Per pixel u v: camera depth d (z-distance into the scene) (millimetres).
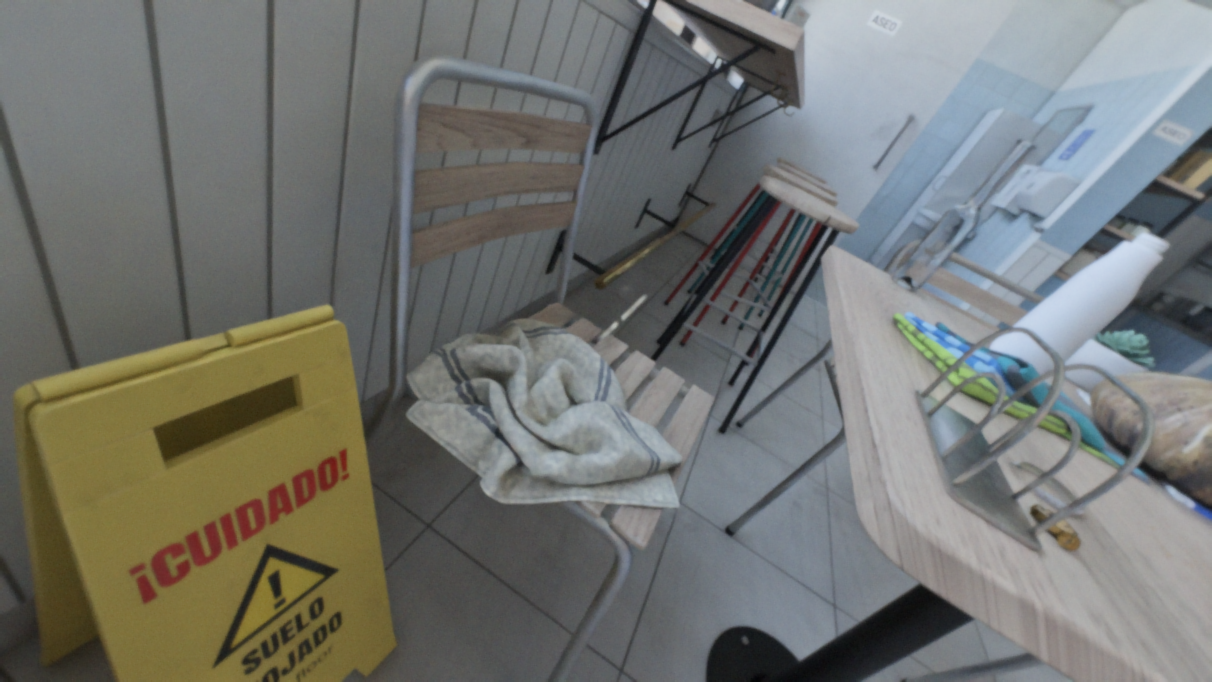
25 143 343
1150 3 3153
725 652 915
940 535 235
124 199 414
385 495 901
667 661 862
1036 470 352
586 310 1828
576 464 539
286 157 526
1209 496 425
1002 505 280
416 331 988
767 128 2889
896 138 2605
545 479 546
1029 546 260
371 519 552
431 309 993
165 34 379
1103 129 2806
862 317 522
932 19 2405
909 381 409
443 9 603
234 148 472
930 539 233
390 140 643
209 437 431
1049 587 237
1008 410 443
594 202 1547
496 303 1285
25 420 276
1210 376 2917
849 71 2622
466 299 1112
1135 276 511
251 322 606
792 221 3035
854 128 2713
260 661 477
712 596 1012
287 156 526
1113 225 2711
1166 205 3712
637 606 925
